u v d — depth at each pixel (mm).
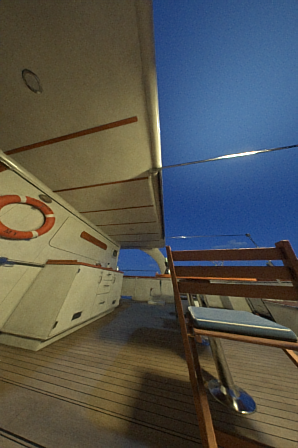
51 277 1314
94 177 1398
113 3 515
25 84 743
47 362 777
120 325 1472
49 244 1550
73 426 446
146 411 510
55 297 1139
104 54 632
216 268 455
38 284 1281
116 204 1878
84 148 1092
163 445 406
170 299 3269
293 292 376
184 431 447
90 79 713
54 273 1345
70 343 1015
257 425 477
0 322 1025
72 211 2034
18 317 1072
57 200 1757
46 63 666
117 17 542
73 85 738
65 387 605
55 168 1306
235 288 424
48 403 524
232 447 342
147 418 484
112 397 565
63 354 865
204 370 769
